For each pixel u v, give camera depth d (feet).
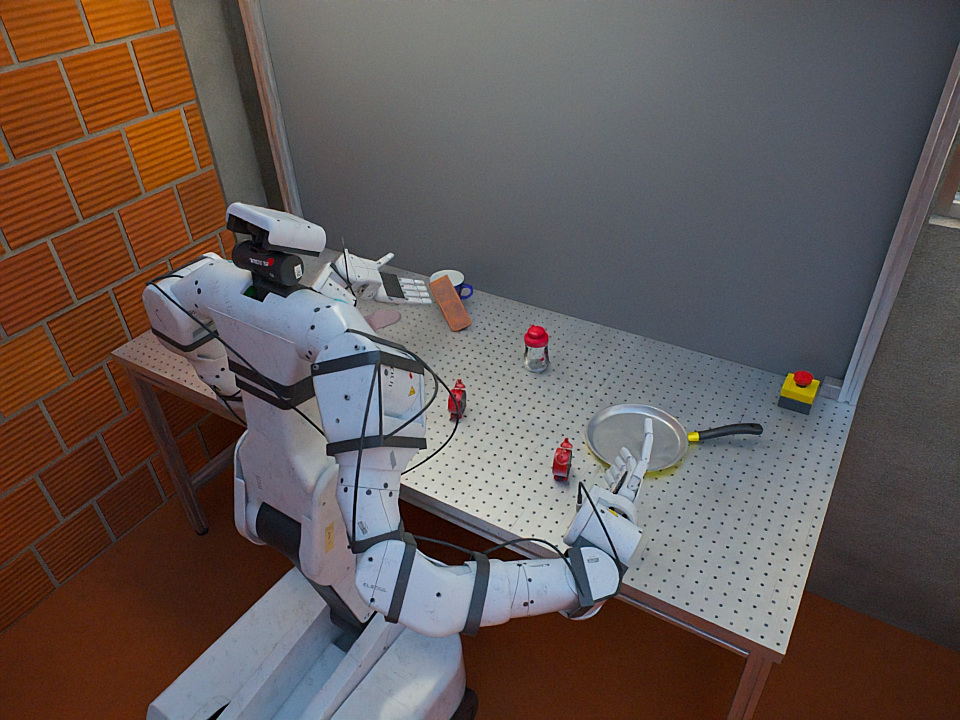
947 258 4.618
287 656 5.033
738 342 5.632
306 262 7.472
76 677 6.419
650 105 4.997
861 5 4.046
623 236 5.675
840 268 4.898
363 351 3.053
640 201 5.432
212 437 8.434
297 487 3.910
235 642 5.255
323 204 7.368
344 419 3.031
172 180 6.987
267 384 3.587
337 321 3.253
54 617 6.942
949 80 3.908
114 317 6.866
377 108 6.312
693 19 4.553
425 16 5.568
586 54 5.046
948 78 3.906
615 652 6.389
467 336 6.217
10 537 6.597
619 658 6.341
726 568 4.146
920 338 4.982
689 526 4.408
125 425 7.334
